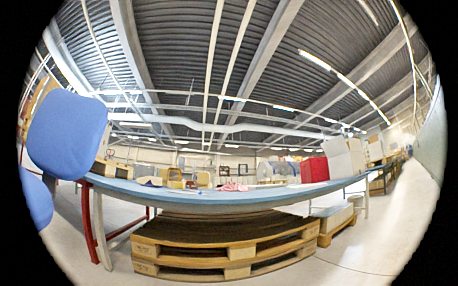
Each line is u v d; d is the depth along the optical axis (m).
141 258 0.345
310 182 1.153
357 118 6.764
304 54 2.998
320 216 0.760
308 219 0.708
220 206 0.483
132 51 2.849
